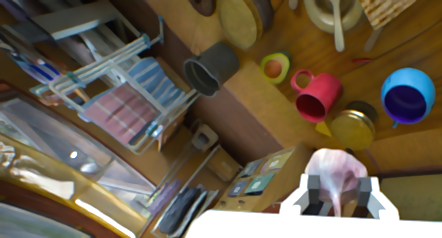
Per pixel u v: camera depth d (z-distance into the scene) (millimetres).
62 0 1374
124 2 1417
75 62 1898
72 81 1163
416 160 1376
